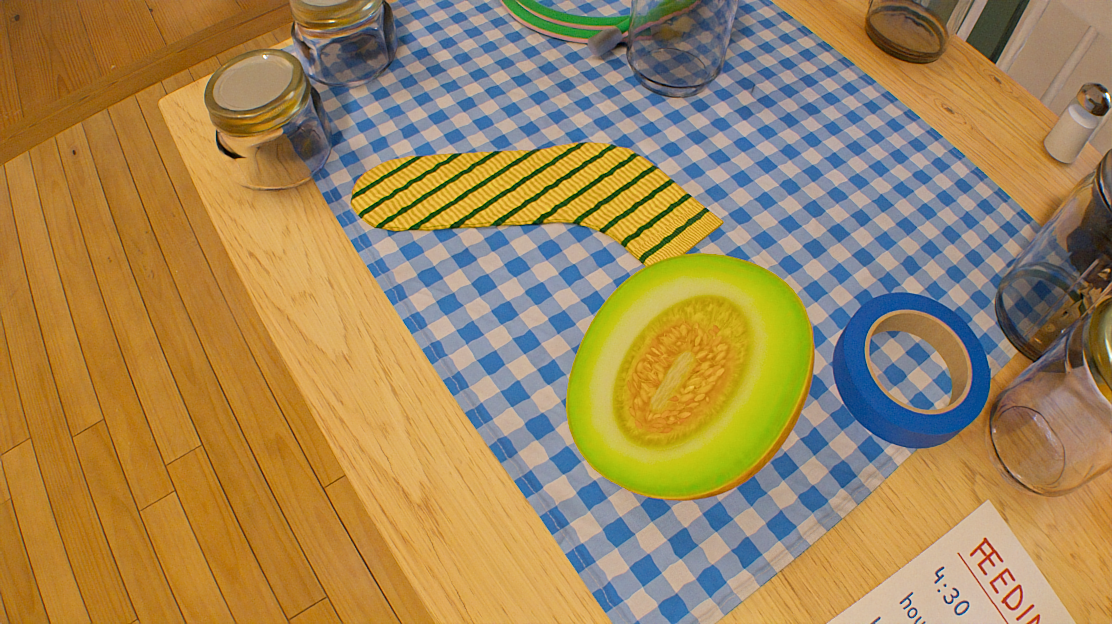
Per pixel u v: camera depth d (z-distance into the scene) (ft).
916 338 1.714
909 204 1.940
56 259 4.720
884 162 2.020
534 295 1.746
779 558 1.433
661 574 1.413
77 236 4.830
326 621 3.585
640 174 1.936
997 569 1.413
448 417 1.580
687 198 1.899
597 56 2.209
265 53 1.762
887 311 1.653
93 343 4.380
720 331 1.401
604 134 2.031
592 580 1.404
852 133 2.076
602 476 1.518
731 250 1.834
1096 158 2.098
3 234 4.830
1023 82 4.835
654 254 1.801
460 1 2.344
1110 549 1.431
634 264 1.802
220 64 5.864
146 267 4.702
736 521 1.473
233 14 6.177
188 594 3.605
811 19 2.369
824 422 1.593
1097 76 4.281
